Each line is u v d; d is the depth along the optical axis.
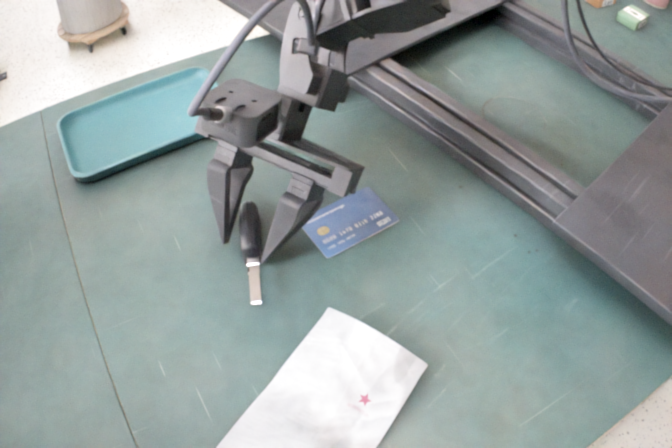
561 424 0.436
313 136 0.644
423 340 0.485
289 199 0.475
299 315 0.497
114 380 0.445
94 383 0.442
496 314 0.504
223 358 0.466
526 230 0.569
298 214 0.478
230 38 2.378
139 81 0.704
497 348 0.482
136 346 0.468
